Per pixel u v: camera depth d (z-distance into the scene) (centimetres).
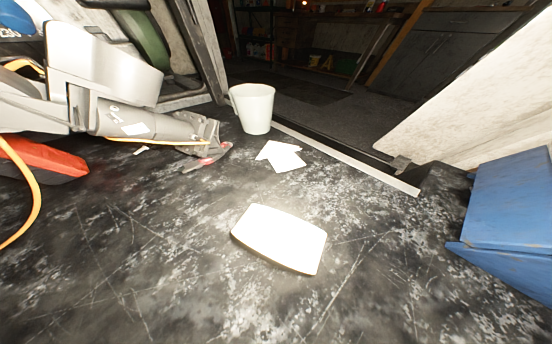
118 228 21.6
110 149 34.3
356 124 141.0
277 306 16.1
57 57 9.7
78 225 21.8
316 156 34.2
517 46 25.5
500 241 15.1
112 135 14.7
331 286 17.4
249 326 15.0
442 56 140.8
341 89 213.9
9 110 9.1
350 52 215.5
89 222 22.1
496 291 17.4
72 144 35.3
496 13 110.0
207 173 29.7
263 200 25.5
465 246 18.7
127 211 23.5
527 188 17.9
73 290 16.7
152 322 15.1
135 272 18.0
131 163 31.2
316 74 270.3
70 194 25.5
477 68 29.7
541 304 16.7
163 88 51.9
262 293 16.8
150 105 15.2
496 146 27.2
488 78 29.7
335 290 17.2
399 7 143.0
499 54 27.1
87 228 21.5
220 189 27.0
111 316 15.3
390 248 20.5
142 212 23.5
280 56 296.1
